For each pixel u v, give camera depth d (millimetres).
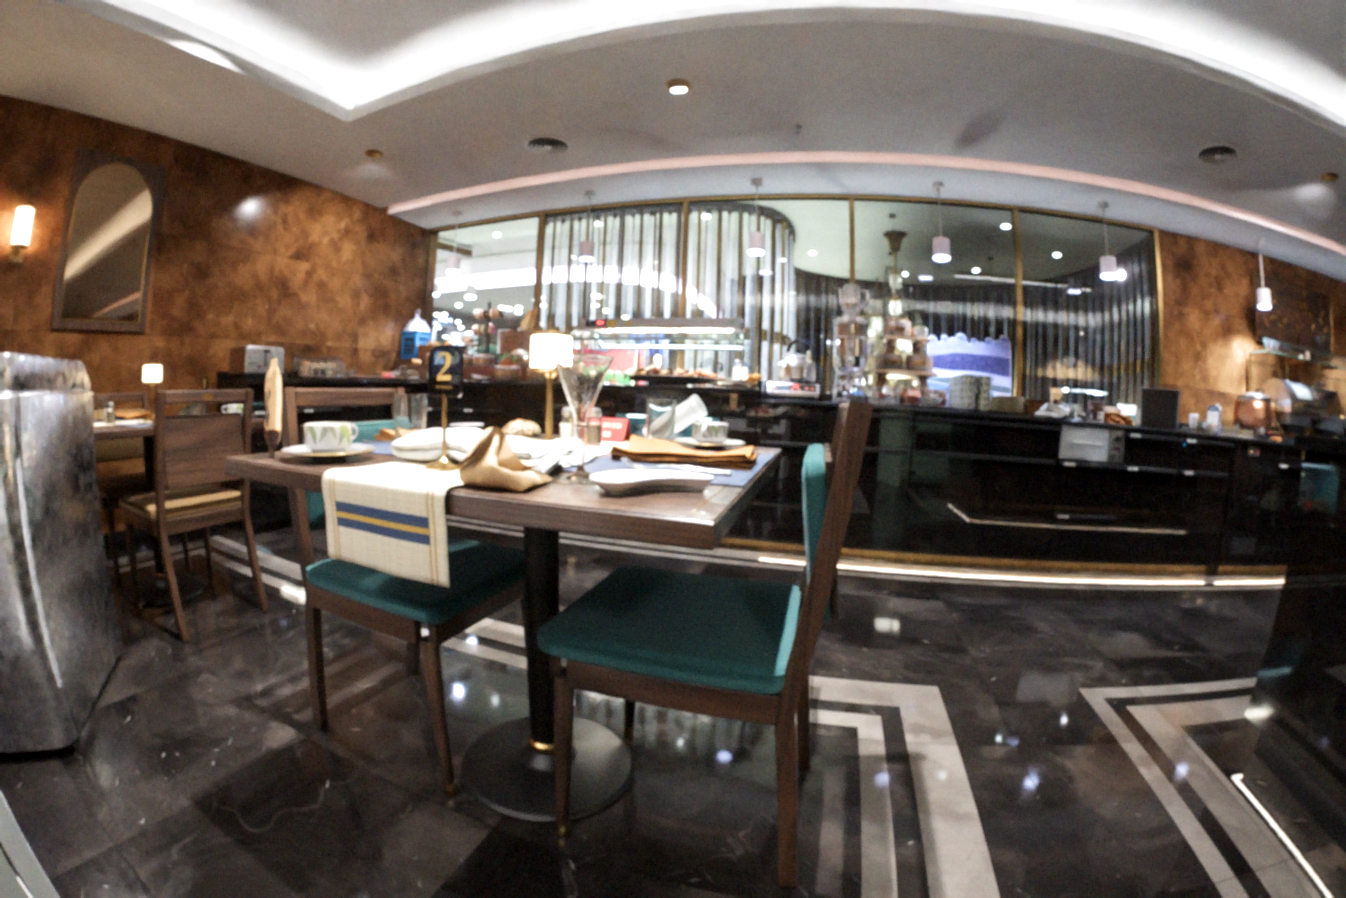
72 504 953
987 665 1634
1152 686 1283
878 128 2551
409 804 962
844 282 6258
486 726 1308
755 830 968
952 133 2436
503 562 1242
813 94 2304
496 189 3738
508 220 4376
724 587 1131
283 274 3188
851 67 2013
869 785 1090
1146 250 3112
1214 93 1241
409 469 784
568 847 905
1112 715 1187
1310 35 664
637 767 1187
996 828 870
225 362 2828
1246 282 2535
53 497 838
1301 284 2291
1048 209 3067
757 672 780
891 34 1711
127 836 584
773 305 4194
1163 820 716
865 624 2066
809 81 2189
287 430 1081
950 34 1614
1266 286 2444
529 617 1105
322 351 3634
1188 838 629
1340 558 590
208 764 896
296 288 3319
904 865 820
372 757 1097
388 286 4235
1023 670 1564
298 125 2398
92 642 964
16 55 818
